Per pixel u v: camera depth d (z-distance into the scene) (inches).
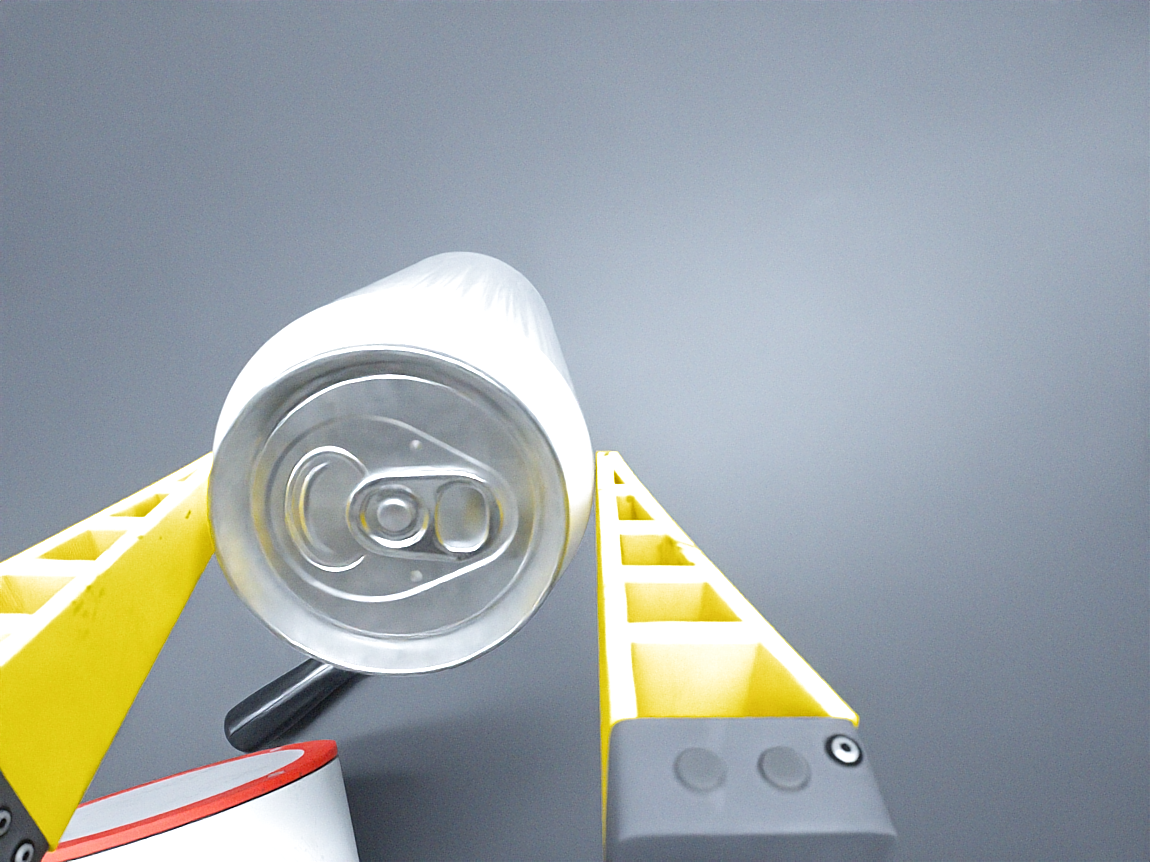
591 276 16.96
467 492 4.45
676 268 16.96
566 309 16.80
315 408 4.20
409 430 4.30
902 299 16.69
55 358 16.82
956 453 15.91
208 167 17.80
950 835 14.28
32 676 3.20
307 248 17.27
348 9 18.70
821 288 16.79
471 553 4.51
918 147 17.52
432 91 18.11
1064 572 15.32
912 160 17.45
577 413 4.79
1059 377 16.23
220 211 17.53
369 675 15.17
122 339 16.88
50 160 17.96
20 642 3.15
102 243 17.42
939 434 16.01
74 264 17.32
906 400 16.19
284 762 9.31
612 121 17.82
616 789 2.56
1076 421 16.01
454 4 18.66
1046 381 16.22
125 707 3.89
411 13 18.63
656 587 3.71
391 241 17.26
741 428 16.13
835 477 15.86
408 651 4.70
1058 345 16.39
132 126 18.10
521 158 17.65
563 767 14.72
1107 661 14.91
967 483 15.77
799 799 2.48
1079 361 16.30
